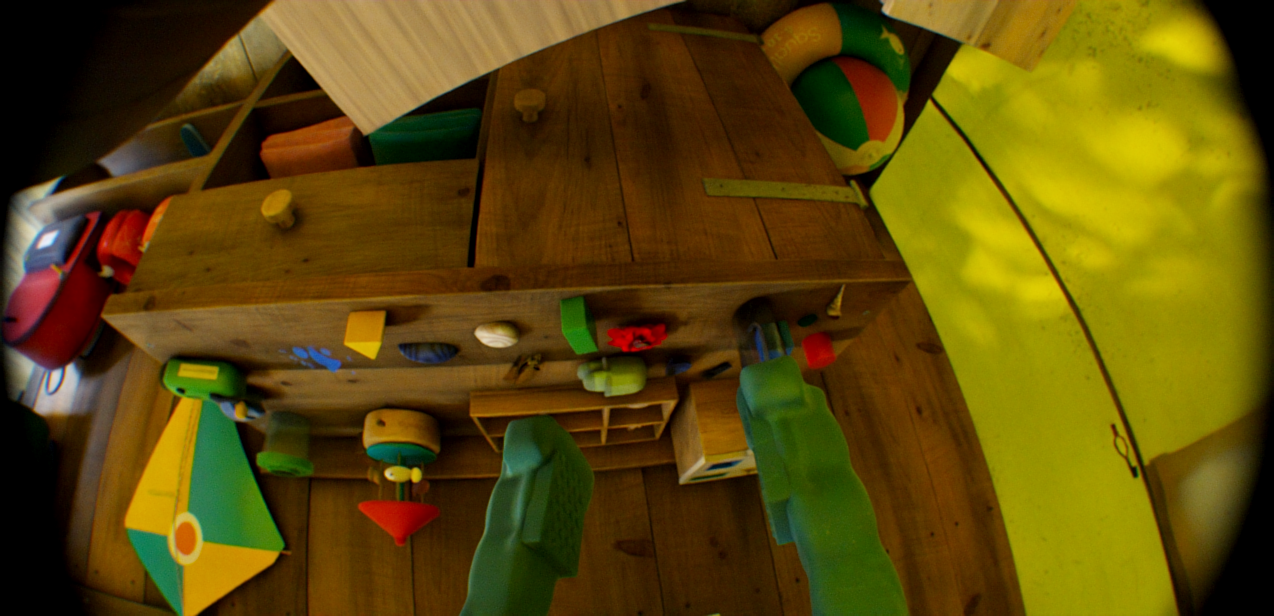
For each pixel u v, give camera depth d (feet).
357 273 1.290
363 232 1.375
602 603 2.060
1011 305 2.687
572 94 1.917
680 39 2.376
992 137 2.692
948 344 3.347
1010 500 2.594
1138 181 1.613
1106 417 1.890
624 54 2.183
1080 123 1.935
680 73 2.146
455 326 1.412
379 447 1.809
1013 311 2.670
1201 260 1.280
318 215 1.386
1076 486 2.051
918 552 2.357
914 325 3.323
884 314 3.330
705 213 1.621
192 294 1.104
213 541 1.661
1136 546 1.530
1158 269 1.550
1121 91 1.594
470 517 2.193
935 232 3.430
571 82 1.971
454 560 2.056
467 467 2.259
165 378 1.214
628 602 2.080
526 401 1.857
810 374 2.266
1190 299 1.359
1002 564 2.333
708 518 2.374
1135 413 1.686
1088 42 1.717
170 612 1.399
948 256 3.303
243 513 1.805
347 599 1.818
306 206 1.399
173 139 2.426
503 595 0.300
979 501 2.582
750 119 2.005
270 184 1.433
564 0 1.104
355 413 1.937
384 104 1.265
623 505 2.356
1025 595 2.275
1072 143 2.027
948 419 2.908
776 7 2.856
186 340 1.208
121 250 1.893
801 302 1.597
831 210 1.748
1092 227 1.979
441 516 2.166
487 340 1.433
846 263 1.557
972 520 2.502
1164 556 1.329
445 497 2.224
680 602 2.109
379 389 1.739
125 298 1.032
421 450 1.893
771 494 0.303
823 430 0.337
